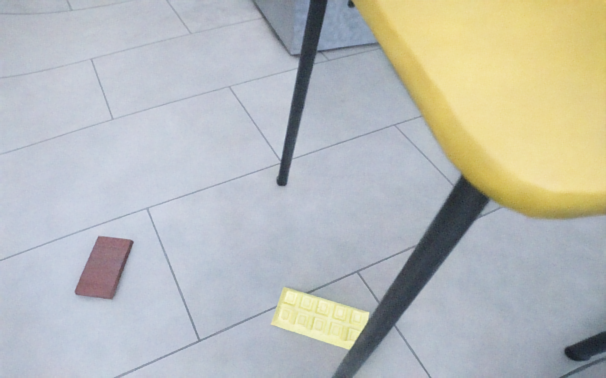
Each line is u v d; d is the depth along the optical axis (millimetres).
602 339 520
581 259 674
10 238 678
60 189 742
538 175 165
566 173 167
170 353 571
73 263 652
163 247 672
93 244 673
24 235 682
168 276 641
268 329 593
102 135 828
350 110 886
